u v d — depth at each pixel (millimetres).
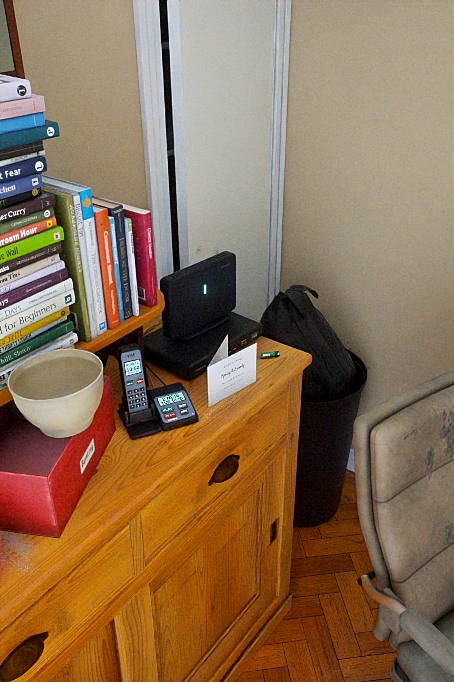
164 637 1540
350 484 2607
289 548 1980
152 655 1500
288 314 2075
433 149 1941
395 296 2224
